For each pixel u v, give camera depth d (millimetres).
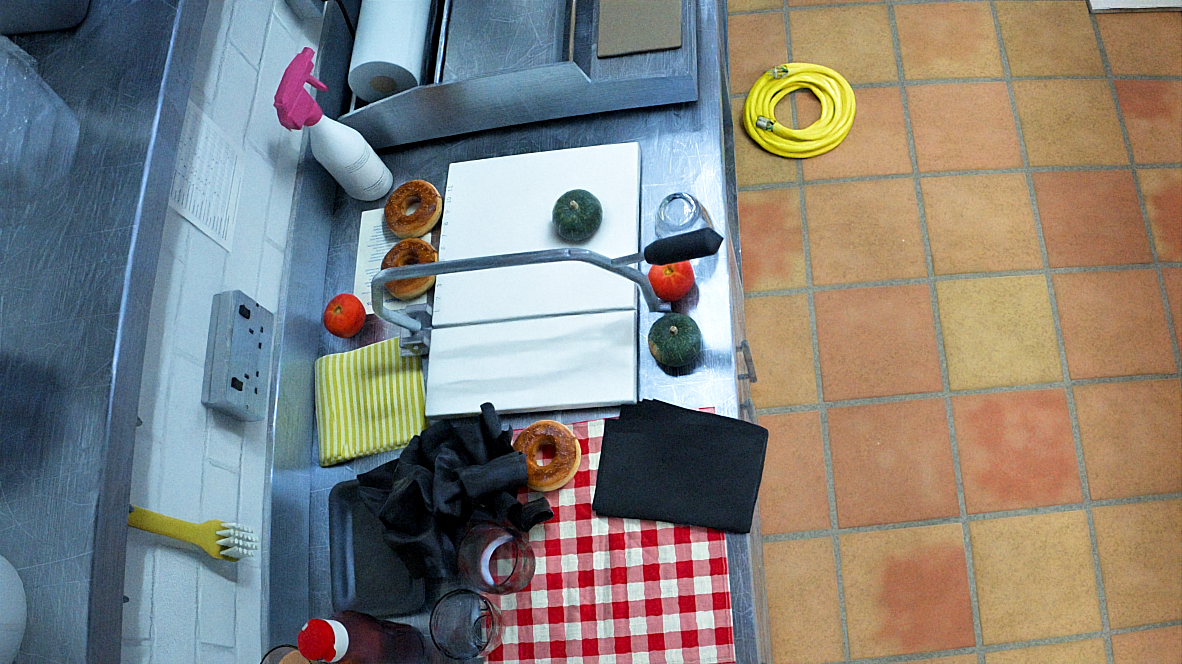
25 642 439
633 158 1225
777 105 2312
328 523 1117
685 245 1002
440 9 1300
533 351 1153
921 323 2181
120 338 488
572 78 1174
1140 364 2181
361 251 1210
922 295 2198
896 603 2024
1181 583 2060
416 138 1236
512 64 1140
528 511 1093
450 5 1174
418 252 1178
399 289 1167
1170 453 2132
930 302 2196
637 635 1103
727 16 2244
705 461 1149
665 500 1131
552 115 1249
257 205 1035
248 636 959
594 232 1196
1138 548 2075
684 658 1099
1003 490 2094
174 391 856
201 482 896
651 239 1229
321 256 1187
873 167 2277
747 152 2274
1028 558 2060
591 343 1159
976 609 2030
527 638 1095
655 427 1157
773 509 2062
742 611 1117
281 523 1042
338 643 870
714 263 1224
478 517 1045
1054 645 2016
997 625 2021
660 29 1224
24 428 470
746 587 1124
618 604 1111
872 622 2012
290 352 1093
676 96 1255
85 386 478
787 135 2249
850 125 2289
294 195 1122
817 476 2084
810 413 2117
